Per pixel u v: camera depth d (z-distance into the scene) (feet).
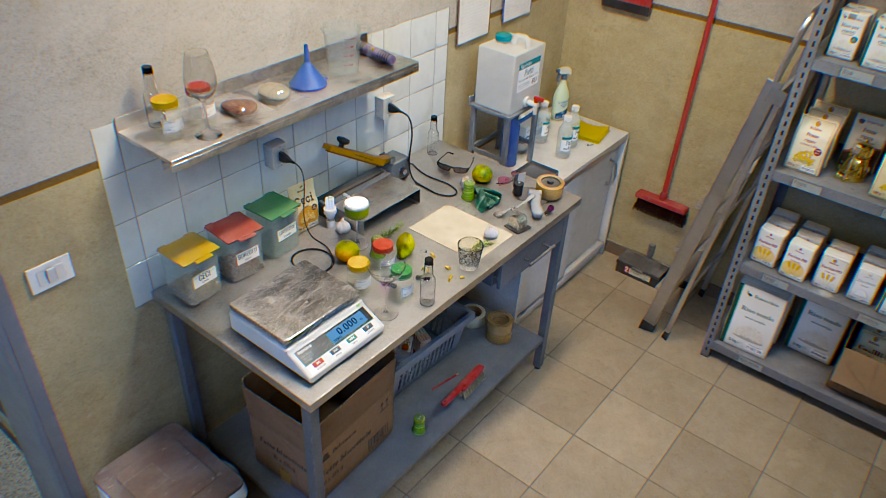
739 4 10.120
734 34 10.336
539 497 9.001
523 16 10.832
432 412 9.176
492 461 9.413
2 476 8.891
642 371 10.882
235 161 7.556
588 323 11.716
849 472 9.534
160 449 7.677
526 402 10.271
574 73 12.238
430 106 9.887
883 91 9.471
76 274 6.608
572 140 11.290
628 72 11.613
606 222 12.917
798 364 10.681
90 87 6.008
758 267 10.080
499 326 10.067
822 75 9.797
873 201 8.753
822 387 10.318
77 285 6.662
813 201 10.654
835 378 10.015
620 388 10.577
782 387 10.744
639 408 10.276
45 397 6.851
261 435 8.061
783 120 8.936
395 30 8.706
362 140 9.041
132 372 7.599
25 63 5.530
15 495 8.686
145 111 6.479
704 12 10.465
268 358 6.586
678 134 11.365
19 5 5.334
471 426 9.870
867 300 9.456
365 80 7.521
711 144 11.261
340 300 6.758
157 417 8.152
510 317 10.233
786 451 9.771
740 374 10.926
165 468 7.487
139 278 7.186
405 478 9.137
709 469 9.468
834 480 9.418
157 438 7.808
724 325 10.872
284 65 7.537
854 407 10.032
